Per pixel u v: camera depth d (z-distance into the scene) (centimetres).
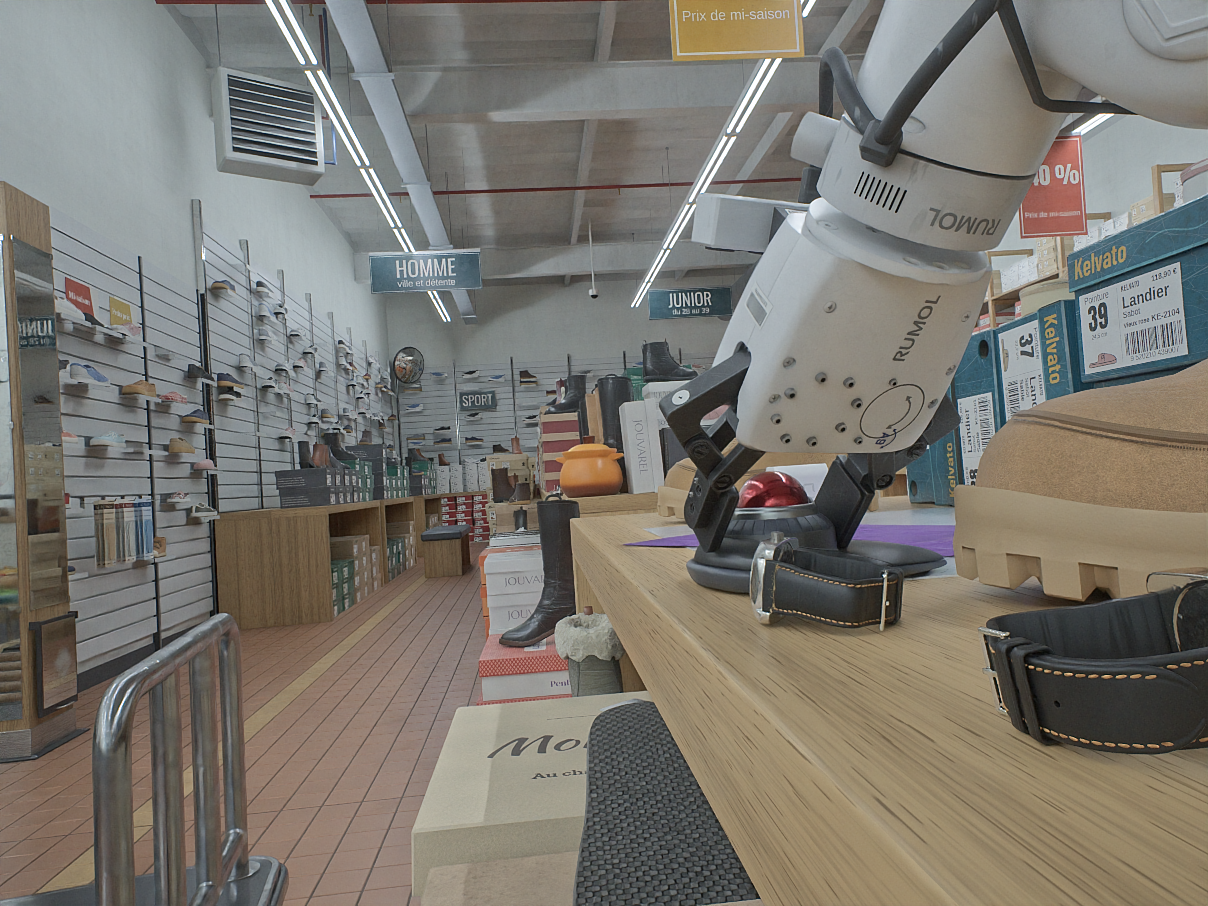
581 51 690.5
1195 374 31.2
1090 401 31.8
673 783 45.9
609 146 873.1
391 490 866.4
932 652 26.1
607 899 37.4
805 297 33.2
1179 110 23.0
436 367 1380.9
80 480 417.6
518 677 243.1
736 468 38.8
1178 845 12.9
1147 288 68.2
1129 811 14.1
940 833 13.6
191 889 126.8
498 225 1111.3
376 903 178.1
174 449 507.4
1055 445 31.3
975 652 25.8
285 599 576.0
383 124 606.2
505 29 647.1
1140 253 68.2
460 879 54.2
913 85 26.4
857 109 30.0
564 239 1203.5
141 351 491.2
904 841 13.5
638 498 291.5
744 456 38.5
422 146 845.5
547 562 259.9
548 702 89.7
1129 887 11.7
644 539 79.8
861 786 15.7
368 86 549.3
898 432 39.0
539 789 64.7
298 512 578.8
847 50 718.9
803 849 18.4
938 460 104.5
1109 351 73.0
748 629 31.6
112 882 79.1
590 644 109.7
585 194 1013.4
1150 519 28.8
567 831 59.4
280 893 126.2
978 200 30.1
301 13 604.0
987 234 31.2
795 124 865.6
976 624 30.0
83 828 233.8
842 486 43.7
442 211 1044.5
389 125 608.4
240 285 668.8
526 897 51.3
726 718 25.3
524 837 59.2
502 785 66.1
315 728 314.5
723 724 25.8
